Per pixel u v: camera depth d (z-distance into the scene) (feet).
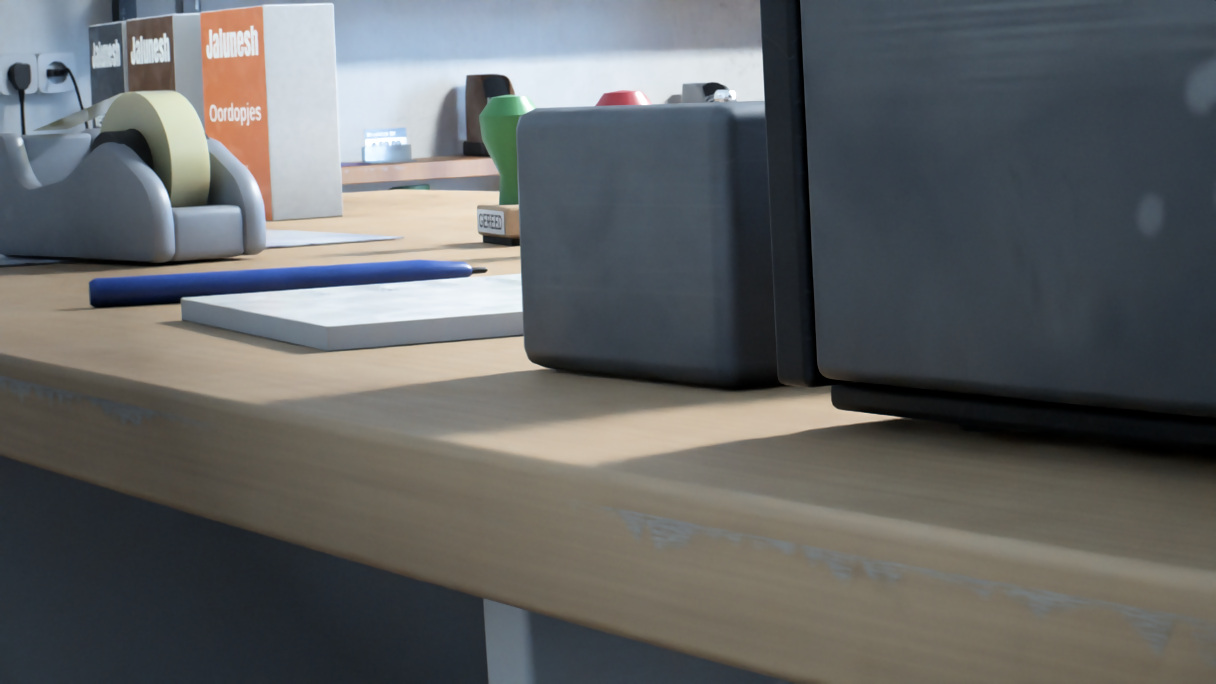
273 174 5.225
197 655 4.052
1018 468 1.595
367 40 17.218
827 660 1.474
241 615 4.096
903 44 1.681
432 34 17.475
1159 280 1.503
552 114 2.230
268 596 4.122
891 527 1.429
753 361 2.052
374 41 17.245
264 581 4.120
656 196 2.108
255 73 5.257
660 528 1.607
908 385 1.695
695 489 1.583
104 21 16.242
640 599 1.628
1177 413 1.501
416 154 17.381
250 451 2.088
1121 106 1.524
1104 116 1.535
